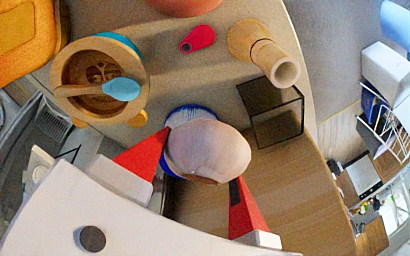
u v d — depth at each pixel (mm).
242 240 78
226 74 239
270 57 124
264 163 255
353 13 675
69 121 1442
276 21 177
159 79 242
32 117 1138
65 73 173
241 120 306
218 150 86
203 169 89
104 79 216
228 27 188
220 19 181
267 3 160
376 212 1642
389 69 612
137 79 183
